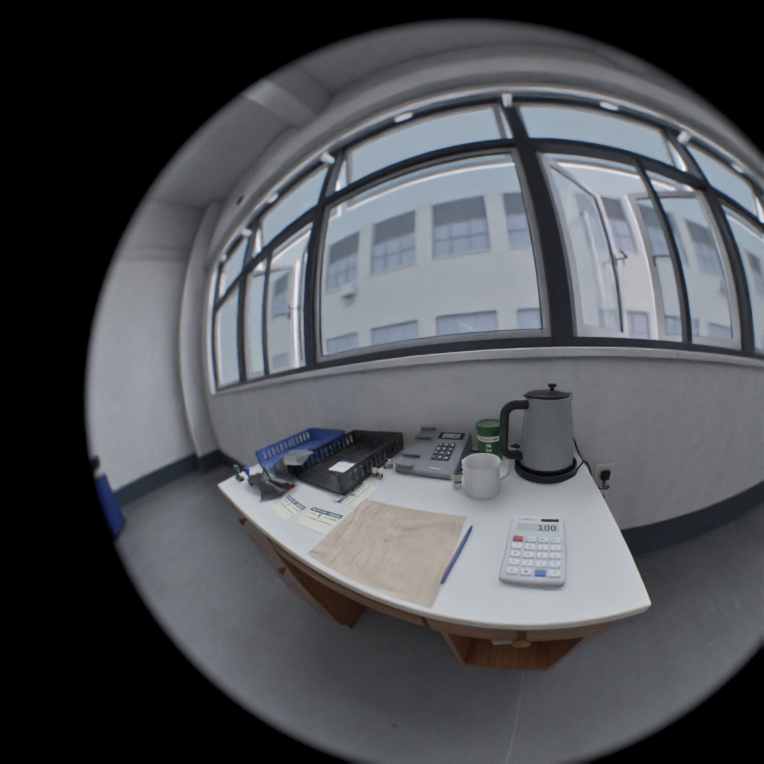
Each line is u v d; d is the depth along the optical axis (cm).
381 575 25.1
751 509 48.7
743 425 49.2
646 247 78.6
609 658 27.5
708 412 55.7
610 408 66.7
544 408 49.1
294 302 138.4
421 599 21.4
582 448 71.7
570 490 45.3
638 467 68.0
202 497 95.9
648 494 68.7
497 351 68.8
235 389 115.3
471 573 26.4
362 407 87.1
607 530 30.2
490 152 59.0
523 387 71.9
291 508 38.2
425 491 50.7
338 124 45.1
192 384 132.4
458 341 83.3
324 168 77.4
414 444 69.5
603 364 64.5
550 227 63.1
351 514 40.0
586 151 48.1
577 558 26.0
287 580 44.9
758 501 45.9
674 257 52.4
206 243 93.8
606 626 17.3
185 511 63.5
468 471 45.8
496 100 42.1
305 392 94.2
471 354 70.7
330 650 33.9
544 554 27.0
